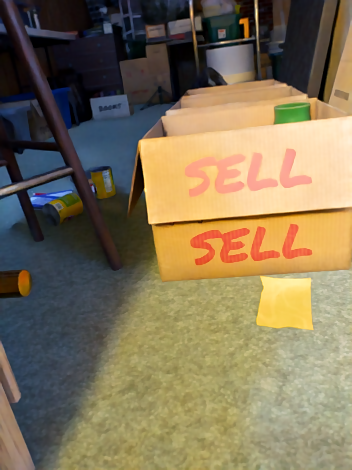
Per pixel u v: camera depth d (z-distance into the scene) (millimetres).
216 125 979
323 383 526
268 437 463
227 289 766
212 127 982
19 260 1015
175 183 708
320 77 1476
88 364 619
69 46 4604
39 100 744
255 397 519
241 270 796
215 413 504
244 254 780
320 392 513
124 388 563
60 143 776
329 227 743
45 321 744
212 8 4032
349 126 661
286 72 2020
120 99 3651
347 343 589
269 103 949
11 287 514
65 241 1093
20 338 705
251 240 767
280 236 758
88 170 1859
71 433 504
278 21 7175
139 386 563
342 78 1235
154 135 865
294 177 682
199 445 465
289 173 682
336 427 464
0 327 745
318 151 672
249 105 1049
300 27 1768
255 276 797
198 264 798
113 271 895
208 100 1349
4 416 414
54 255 1016
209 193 703
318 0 1469
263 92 1318
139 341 655
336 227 742
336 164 671
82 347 660
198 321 685
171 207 714
